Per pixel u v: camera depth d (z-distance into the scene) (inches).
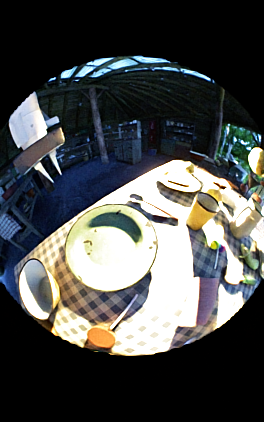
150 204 10.48
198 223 6.89
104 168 105.31
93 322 2.27
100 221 9.39
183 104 53.33
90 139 142.36
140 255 6.21
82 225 8.47
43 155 4.43
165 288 4.52
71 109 61.83
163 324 2.12
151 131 136.58
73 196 65.63
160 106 80.07
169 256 6.47
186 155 109.29
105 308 3.47
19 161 2.55
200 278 3.84
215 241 5.58
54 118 3.36
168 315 2.70
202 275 4.49
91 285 4.35
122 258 6.50
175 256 6.38
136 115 119.70
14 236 31.85
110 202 11.94
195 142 96.18
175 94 39.89
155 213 10.04
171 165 21.91
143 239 7.20
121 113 121.20
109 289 4.25
